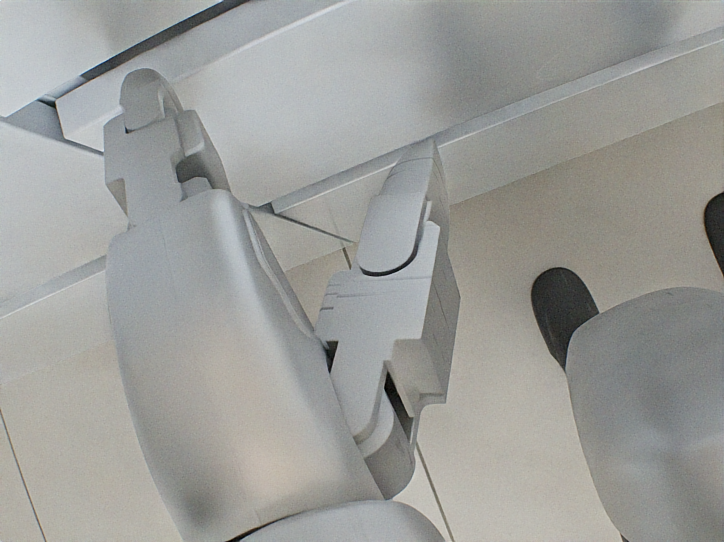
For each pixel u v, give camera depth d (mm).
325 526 109
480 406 886
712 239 827
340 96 348
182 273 141
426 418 899
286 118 352
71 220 377
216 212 151
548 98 500
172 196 162
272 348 131
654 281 852
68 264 459
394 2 268
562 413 866
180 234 148
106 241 442
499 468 877
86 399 997
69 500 996
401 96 380
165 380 128
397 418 152
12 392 1025
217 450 123
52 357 819
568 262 874
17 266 418
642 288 854
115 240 153
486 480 880
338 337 157
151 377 129
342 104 360
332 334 158
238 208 156
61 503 999
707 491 183
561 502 859
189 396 127
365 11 268
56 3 188
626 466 206
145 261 145
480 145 553
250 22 262
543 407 871
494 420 882
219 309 134
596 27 370
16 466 1018
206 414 125
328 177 529
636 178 862
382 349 152
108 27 212
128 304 139
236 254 143
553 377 870
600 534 847
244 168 405
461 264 900
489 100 442
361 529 109
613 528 844
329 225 652
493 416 882
